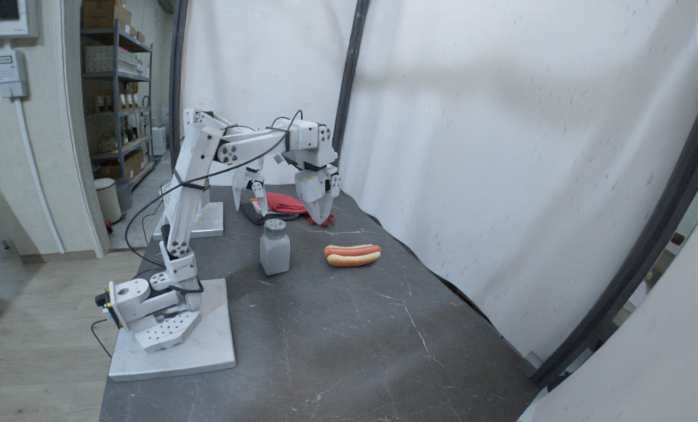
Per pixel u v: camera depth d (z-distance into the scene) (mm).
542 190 318
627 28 149
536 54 278
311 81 755
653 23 122
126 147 1940
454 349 342
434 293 466
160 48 3202
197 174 210
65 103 734
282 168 858
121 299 199
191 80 578
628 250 199
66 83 697
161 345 229
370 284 462
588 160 240
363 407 245
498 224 401
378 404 251
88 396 545
